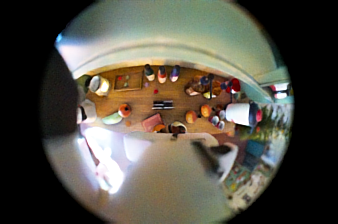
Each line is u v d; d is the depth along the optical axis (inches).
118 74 15.31
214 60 2.16
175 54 2.30
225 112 16.46
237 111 12.08
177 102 16.97
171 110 16.97
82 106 11.84
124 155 50.69
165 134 6.39
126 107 13.91
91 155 48.84
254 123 7.26
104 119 14.45
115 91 16.21
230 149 2.00
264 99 5.99
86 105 13.30
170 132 7.56
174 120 17.08
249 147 51.49
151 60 14.25
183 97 16.99
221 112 16.53
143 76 16.42
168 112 16.96
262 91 2.57
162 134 6.38
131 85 16.14
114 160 50.42
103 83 12.67
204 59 2.30
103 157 49.77
